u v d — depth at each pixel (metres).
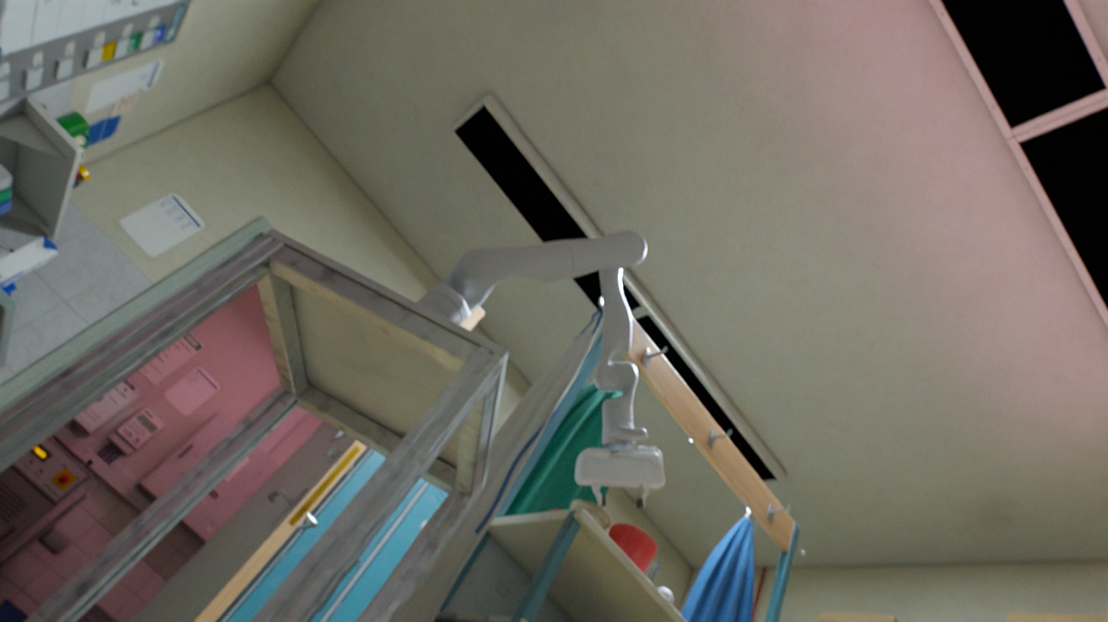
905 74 2.068
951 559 3.266
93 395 0.796
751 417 3.308
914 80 2.066
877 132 2.213
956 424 2.771
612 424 1.440
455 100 2.955
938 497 3.061
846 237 2.493
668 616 1.243
